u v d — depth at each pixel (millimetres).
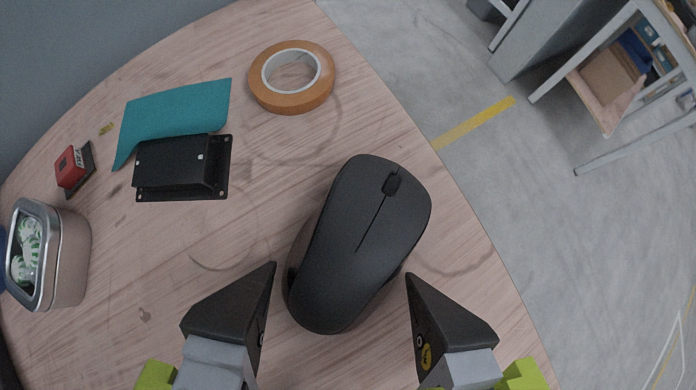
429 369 89
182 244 141
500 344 136
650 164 1156
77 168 133
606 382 766
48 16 86
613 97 750
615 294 900
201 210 148
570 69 820
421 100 1085
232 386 64
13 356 92
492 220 966
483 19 1268
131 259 136
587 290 904
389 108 172
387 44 1162
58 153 149
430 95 1096
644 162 1150
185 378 62
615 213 1020
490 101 1117
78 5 100
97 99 165
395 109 172
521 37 896
